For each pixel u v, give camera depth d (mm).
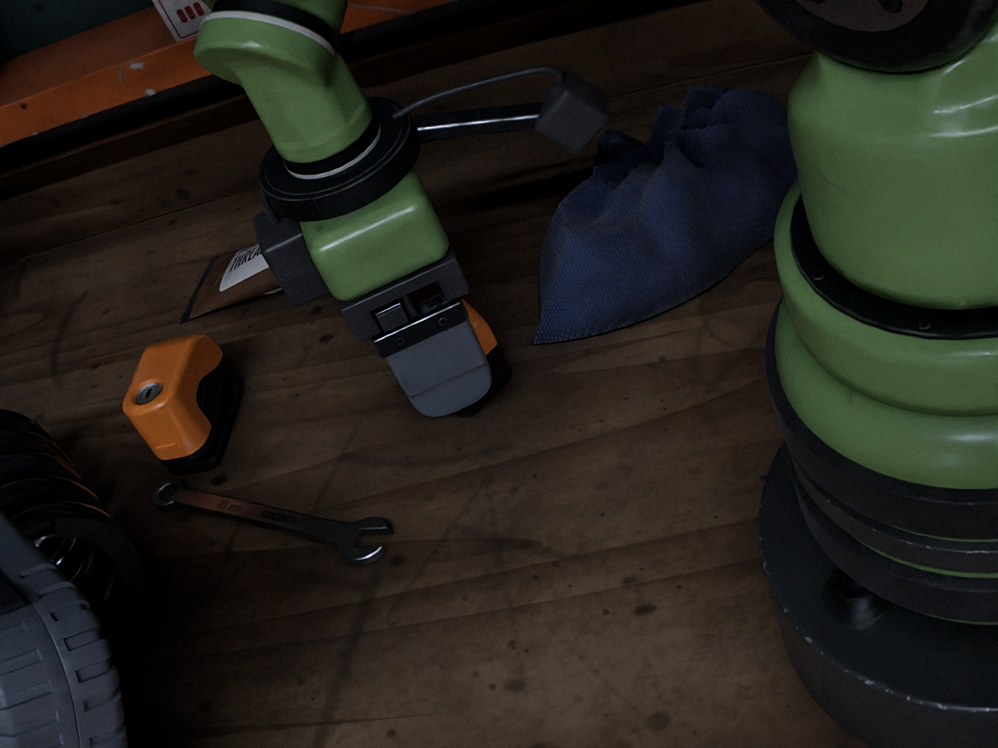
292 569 629
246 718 580
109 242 917
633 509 567
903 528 370
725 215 633
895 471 360
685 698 495
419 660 562
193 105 843
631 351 631
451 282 567
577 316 637
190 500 685
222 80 852
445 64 784
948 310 335
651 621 525
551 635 542
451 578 585
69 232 932
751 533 532
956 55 278
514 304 690
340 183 543
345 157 548
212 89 859
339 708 562
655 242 619
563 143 550
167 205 900
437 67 787
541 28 754
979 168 294
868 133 304
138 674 625
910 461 355
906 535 376
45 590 435
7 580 441
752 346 600
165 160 872
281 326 763
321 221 553
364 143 550
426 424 657
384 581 600
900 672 411
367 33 809
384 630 581
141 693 616
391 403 678
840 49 298
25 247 948
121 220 916
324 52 509
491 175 778
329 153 542
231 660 606
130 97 727
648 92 771
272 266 583
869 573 402
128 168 881
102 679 426
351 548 615
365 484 647
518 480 607
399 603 588
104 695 429
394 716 548
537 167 765
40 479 617
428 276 562
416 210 539
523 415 633
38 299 905
